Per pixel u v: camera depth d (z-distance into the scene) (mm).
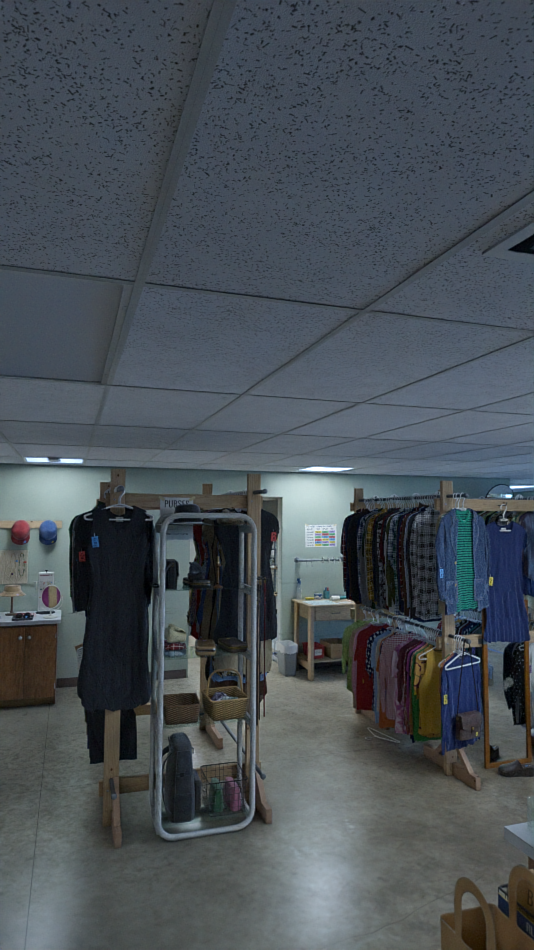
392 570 4924
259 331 1863
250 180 1025
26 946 2657
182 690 6575
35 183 1039
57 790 4166
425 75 779
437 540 4221
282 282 1472
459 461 6129
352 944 2681
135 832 3619
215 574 4456
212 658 4197
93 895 3016
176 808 3552
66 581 6749
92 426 3870
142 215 1149
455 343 1980
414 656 4590
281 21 696
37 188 1055
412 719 4579
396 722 4821
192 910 2906
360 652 5446
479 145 926
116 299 1608
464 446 4836
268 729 5384
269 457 5814
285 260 1345
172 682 6889
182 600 7135
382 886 3103
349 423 3677
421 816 3832
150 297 1579
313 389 2703
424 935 2741
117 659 3586
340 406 3121
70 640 6722
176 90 811
